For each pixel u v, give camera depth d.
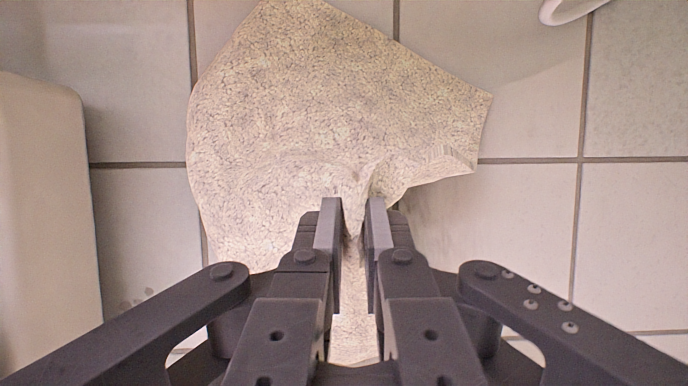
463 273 0.085
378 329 0.096
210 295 0.079
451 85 0.199
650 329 0.232
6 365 0.141
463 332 0.061
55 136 0.161
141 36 0.193
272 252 0.152
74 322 0.171
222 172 0.161
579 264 0.223
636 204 0.220
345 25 0.191
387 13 0.199
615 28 0.206
